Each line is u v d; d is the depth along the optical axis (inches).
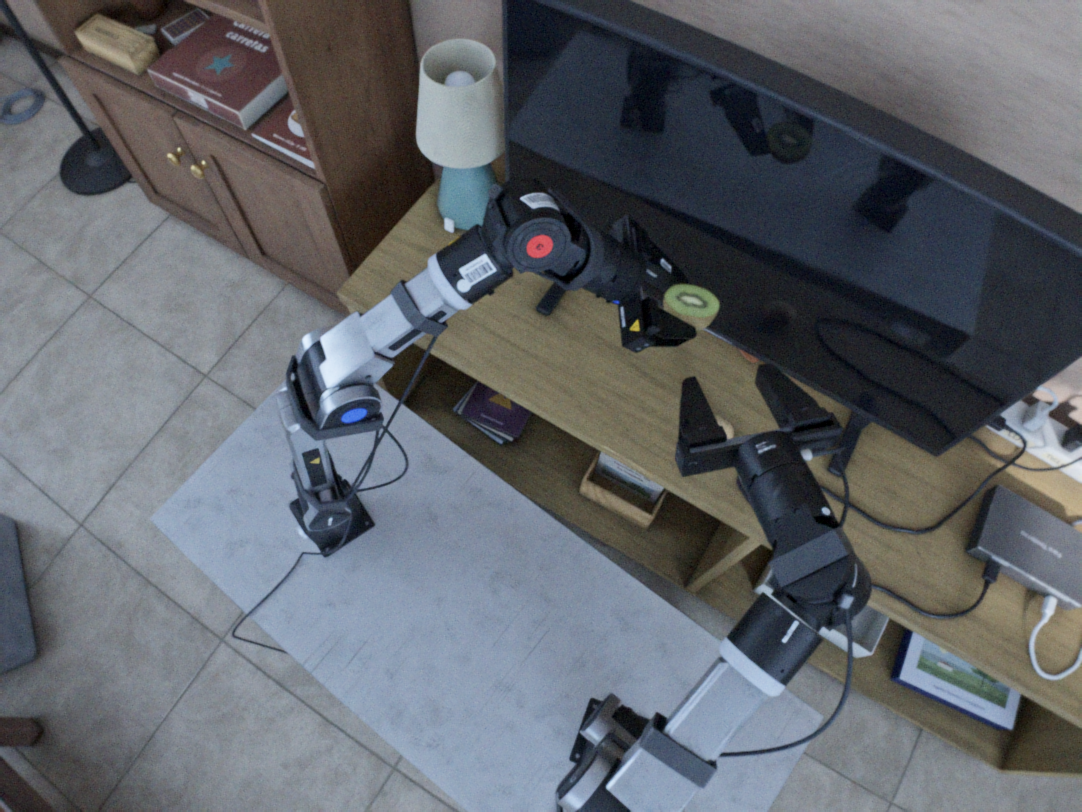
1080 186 29.96
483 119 37.40
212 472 42.57
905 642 52.61
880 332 32.39
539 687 37.78
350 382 26.76
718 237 33.61
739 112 27.08
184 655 55.35
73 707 53.22
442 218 46.45
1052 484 39.23
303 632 38.76
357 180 50.76
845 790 51.71
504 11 29.35
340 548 40.74
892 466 39.63
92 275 70.69
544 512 41.88
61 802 50.09
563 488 58.58
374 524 41.26
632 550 56.49
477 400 59.35
